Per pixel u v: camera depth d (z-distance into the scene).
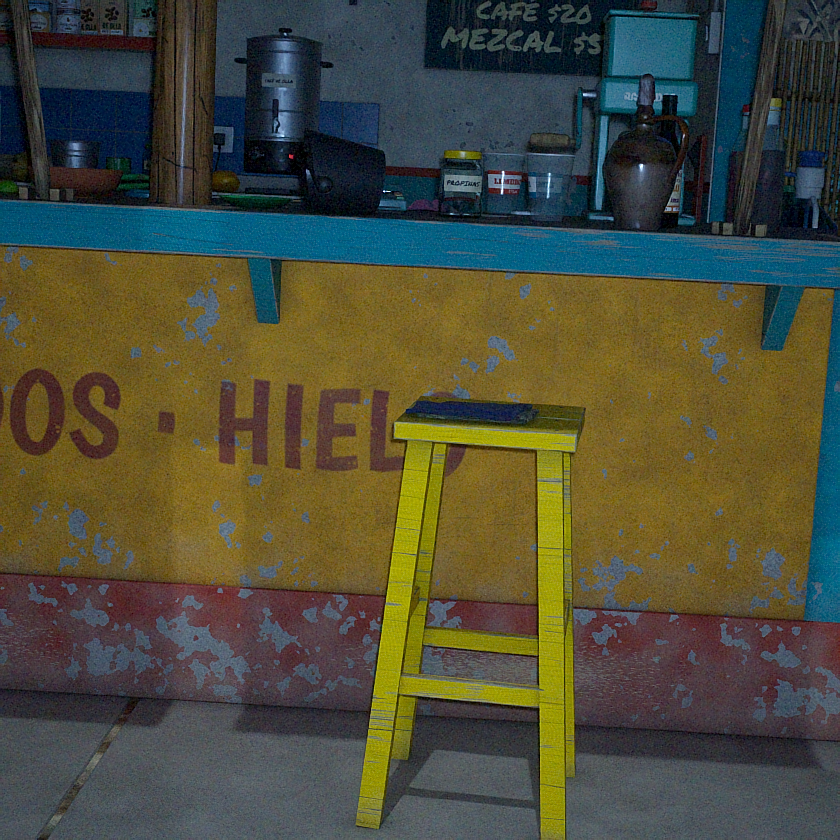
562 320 2.671
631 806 2.432
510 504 2.728
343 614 2.762
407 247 2.475
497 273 2.663
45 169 2.506
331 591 2.769
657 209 2.539
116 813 2.313
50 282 2.700
